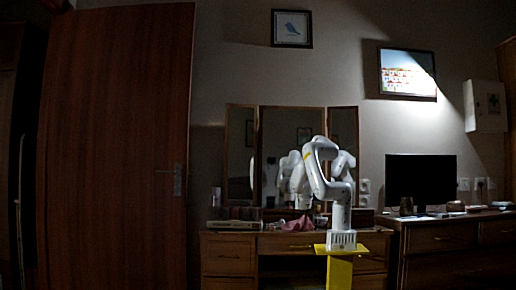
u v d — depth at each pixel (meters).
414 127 2.385
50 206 2.128
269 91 2.377
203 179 2.319
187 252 2.277
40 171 2.191
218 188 2.158
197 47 2.390
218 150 2.337
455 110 2.406
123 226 2.126
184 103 2.193
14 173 2.493
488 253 1.881
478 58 2.448
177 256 2.116
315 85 2.389
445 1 2.479
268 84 2.381
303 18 2.408
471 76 2.433
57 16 2.284
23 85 2.590
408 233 1.883
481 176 2.371
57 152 2.158
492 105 2.278
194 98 2.360
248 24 2.412
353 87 2.395
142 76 2.204
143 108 2.188
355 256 1.875
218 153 2.335
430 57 2.414
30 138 2.746
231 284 1.846
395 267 1.929
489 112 2.273
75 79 2.200
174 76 2.206
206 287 1.845
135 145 2.168
